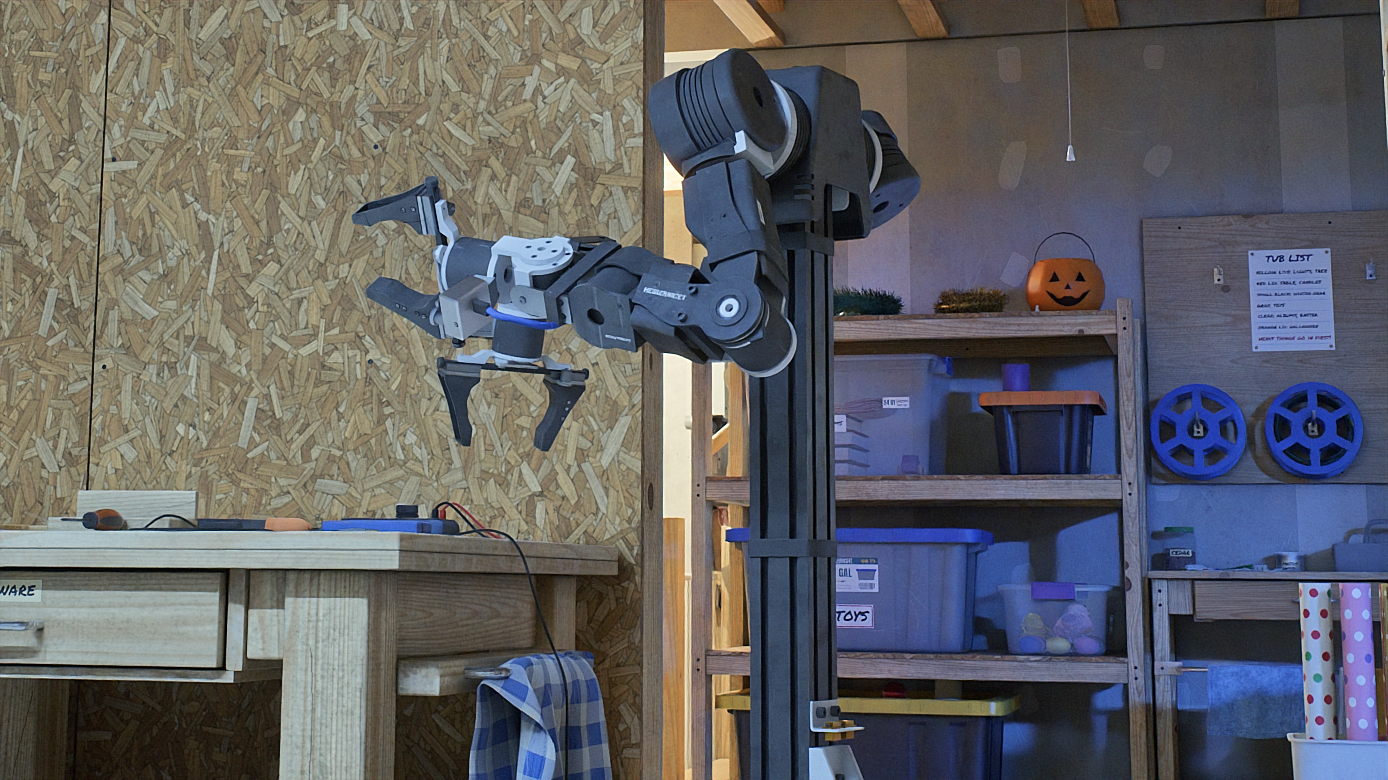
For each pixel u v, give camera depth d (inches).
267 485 121.81
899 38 259.83
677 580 258.24
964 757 226.60
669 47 267.50
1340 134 244.99
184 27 128.00
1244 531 240.81
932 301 254.37
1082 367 248.48
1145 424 245.56
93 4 129.92
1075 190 252.00
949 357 251.57
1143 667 220.40
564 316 78.57
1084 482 225.03
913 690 247.65
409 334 120.99
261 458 122.17
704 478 235.77
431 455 119.47
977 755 226.10
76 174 128.34
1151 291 247.03
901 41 260.93
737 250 75.61
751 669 81.72
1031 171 253.74
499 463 118.34
